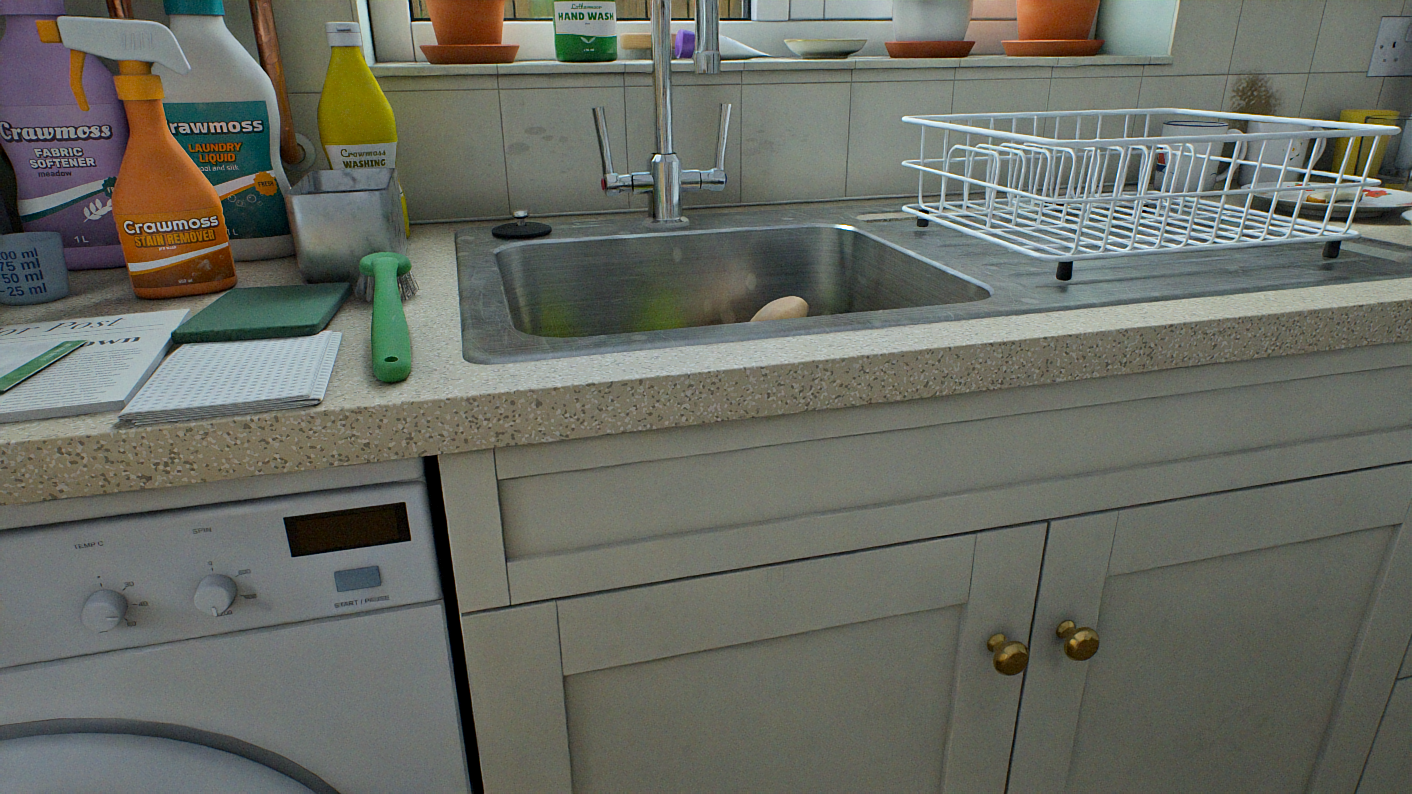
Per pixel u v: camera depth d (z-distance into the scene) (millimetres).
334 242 772
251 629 631
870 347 627
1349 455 839
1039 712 854
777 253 1051
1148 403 757
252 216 879
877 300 978
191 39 818
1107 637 853
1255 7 1280
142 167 727
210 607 593
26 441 488
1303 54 1331
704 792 785
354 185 913
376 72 999
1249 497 823
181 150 745
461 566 630
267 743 665
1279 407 801
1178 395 763
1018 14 1278
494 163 1079
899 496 722
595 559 658
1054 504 761
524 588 650
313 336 642
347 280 786
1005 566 772
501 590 646
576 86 1071
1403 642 974
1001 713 840
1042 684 841
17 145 814
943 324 677
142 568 587
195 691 634
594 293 1006
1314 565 897
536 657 675
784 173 1182
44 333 648
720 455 663
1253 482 817
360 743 687
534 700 690
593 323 1017
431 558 642
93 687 612
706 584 693
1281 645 931
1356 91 1382
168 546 586
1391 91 1400
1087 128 1279
